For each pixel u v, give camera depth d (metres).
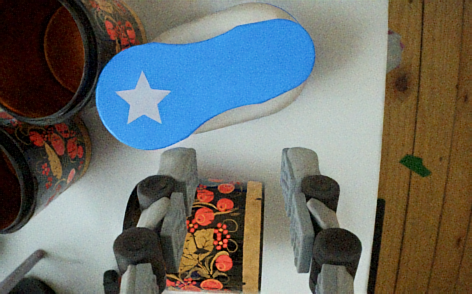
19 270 0.321
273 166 0.302
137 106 0.210
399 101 1.006
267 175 0.305
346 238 0.099
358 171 0.295
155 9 0.275
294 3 0.263
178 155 0.137
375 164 0.291
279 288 0.337
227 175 0.309
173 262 0.110
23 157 0.227
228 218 0.240
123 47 0.234
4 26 0.221
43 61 0.272
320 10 0.262
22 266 0.327
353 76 0.273
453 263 1.136
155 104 0.211
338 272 0.091
